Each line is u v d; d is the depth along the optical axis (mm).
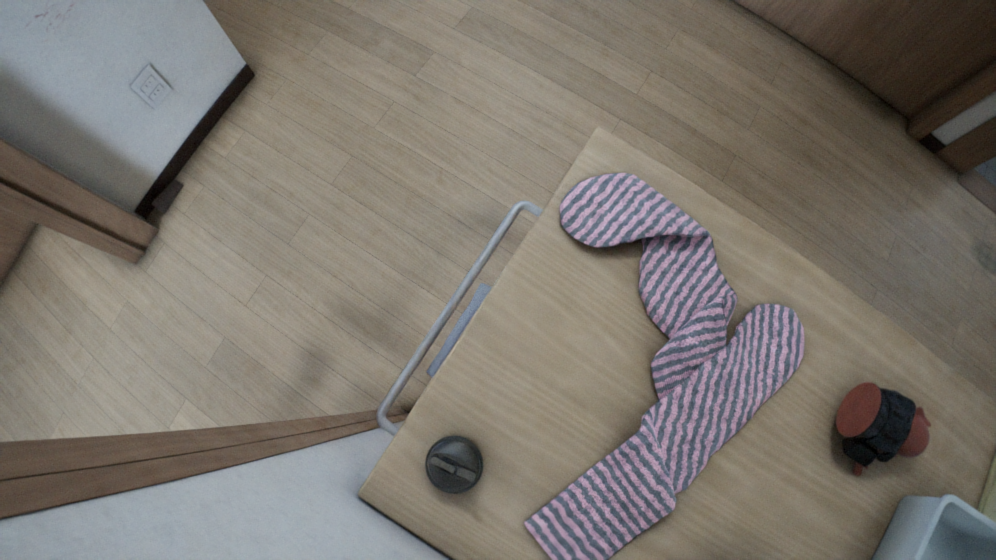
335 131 1582
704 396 520
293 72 1626
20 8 817
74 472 233
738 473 523
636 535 504
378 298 1483
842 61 1604
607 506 509
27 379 1426
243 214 1531
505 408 536
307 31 1657
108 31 1040
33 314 1468
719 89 1617
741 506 516
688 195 581
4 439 1385
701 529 512
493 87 1611
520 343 549
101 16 998
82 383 1427
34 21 857
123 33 1084
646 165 588
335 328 1466
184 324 1466
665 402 520
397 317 1472
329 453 611
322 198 1540
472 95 1605
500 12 1668
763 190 1550
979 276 1501
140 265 1500
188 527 272
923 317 1473
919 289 1491
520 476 523
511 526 514
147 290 1485
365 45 1643
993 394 1421
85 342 1452
